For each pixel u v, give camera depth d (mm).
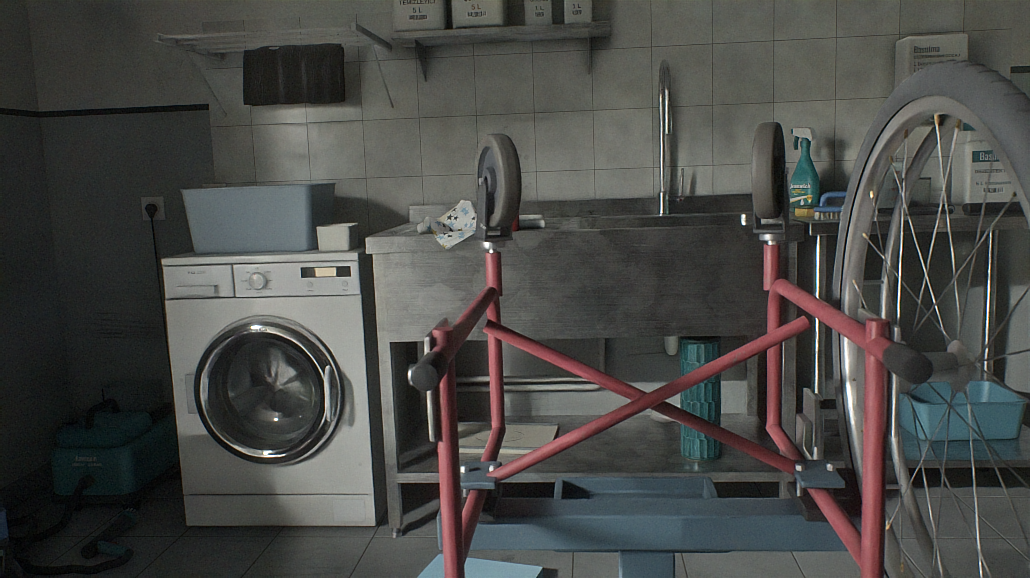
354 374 2514
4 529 2047
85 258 3130
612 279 2346
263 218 2554
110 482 2733
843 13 2775
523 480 2466
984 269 2806
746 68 2826
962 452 2430
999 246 2842
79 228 3116
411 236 2372
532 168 2933
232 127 3005
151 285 3122
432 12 2737
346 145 2979
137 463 2773
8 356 2874
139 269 3118
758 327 2329
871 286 2897
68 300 3159
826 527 1057
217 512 2617
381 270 2416
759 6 2795
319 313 2497
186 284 2516
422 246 2373
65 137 3072
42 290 3061
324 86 2826
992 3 2731
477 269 2375
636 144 2891
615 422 1072
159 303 3129
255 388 2932
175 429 3030
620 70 2862
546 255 2352
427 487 2921
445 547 893
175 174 3056
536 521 1089
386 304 2428
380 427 2664
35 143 3042
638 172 2904
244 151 3014
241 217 2557
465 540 941
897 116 923
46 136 3078
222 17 2962
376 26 2912
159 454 2914
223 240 2576
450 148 2949
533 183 2940
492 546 1099
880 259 2882
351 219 3014
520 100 2905
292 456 2519
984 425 2513
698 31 2822
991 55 2753
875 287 2896
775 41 2806
